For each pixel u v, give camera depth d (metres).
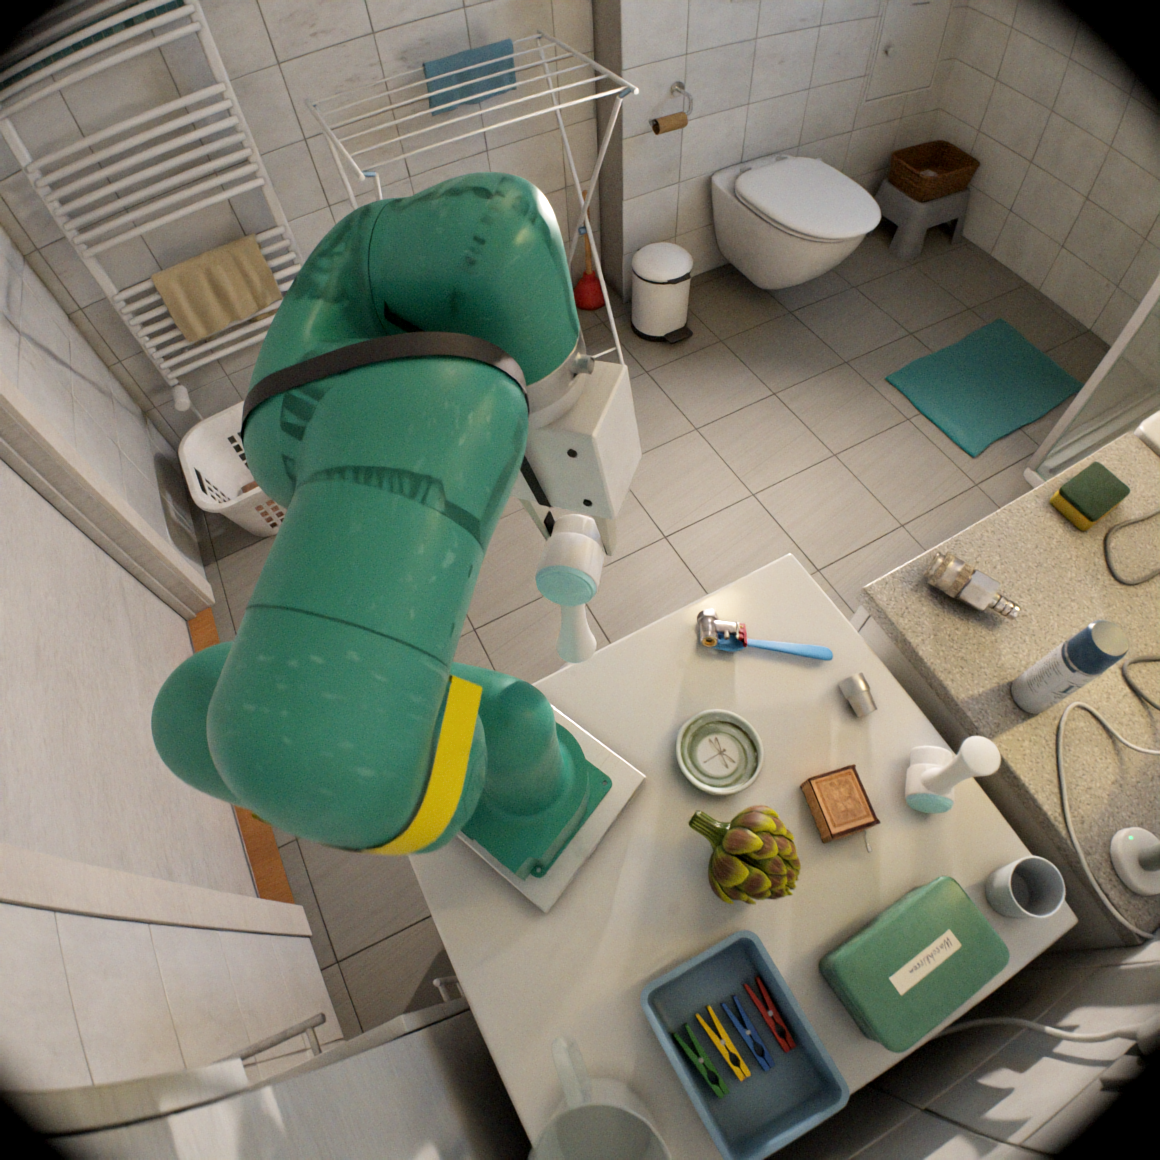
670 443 2.079
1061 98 1.878
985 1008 0.727
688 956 0.647
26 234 1.499
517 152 1.977
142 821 1.183
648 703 0.784
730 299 2.405
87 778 1.079
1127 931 0.606
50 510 1.365
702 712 0.750
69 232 1.492
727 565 1.842
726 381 2.195
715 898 0.672
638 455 0.444
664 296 2.150
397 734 0.220
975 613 0.797
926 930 0.574
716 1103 0.575
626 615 1.788
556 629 1.783
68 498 1.402
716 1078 0.586
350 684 0.211
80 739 1.113
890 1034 0.534
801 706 0.768
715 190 2.112
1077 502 0.829
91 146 1.428
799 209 1.912
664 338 2.297
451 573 0.243
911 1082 0.657
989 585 0.767
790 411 2.108
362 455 0.237
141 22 1.274
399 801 0.230
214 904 1.109
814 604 0.832
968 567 0.780
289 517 0.240
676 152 2.022
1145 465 0.889
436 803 0.255
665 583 1.828
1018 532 0.850
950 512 1.873
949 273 2.414
